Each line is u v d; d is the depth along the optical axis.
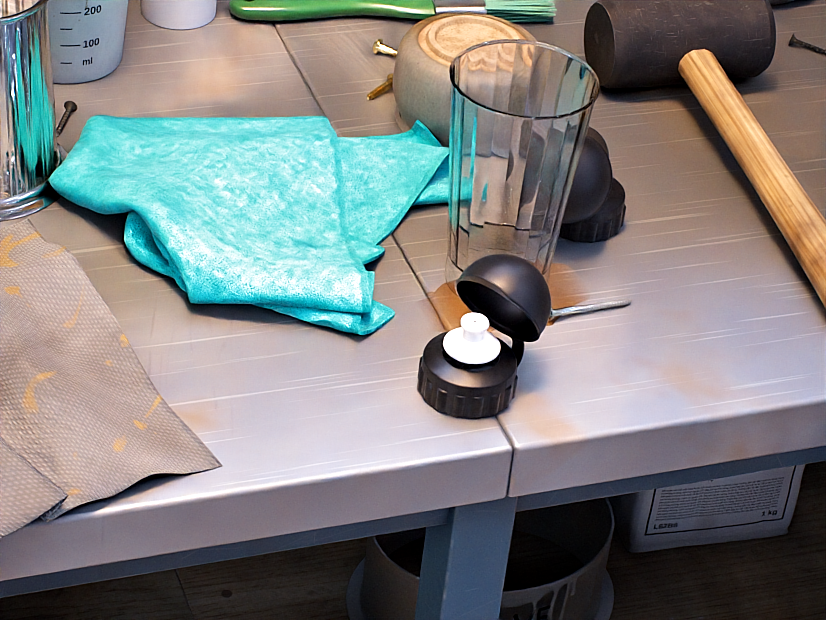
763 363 1.232
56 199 1.291
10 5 1.286
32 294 1.208
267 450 1.136
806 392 1.215
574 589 1.909
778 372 1.227
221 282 1.210
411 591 1.884
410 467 1.139
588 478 1.187
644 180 1.366
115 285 1.233
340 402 1.171
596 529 2.002
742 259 1.309
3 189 1.269
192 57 1.431
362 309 1.215
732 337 1.248
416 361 1.205
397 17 1.488
